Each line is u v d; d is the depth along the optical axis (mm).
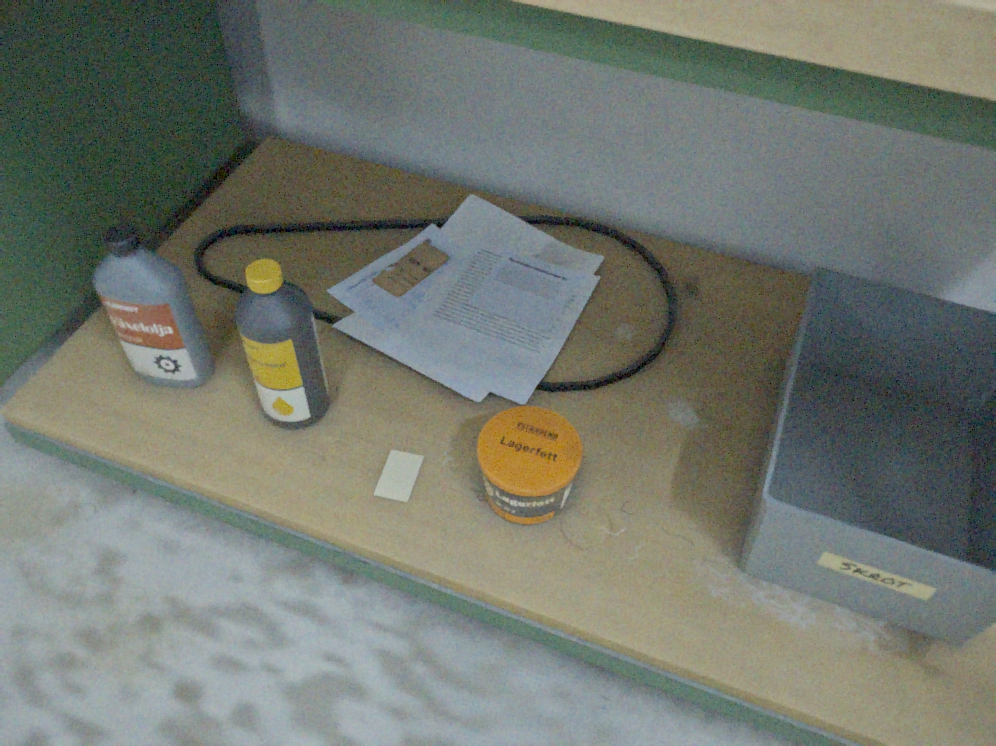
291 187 1406
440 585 982
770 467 871
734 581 964
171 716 1023
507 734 1016
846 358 1139
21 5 962
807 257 1330
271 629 1096
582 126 1312
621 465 1062
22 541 1170
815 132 1180
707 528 1007
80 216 1141
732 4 351
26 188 1044
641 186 1351
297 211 1367
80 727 1013
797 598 952
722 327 1218
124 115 1162
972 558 971
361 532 996
